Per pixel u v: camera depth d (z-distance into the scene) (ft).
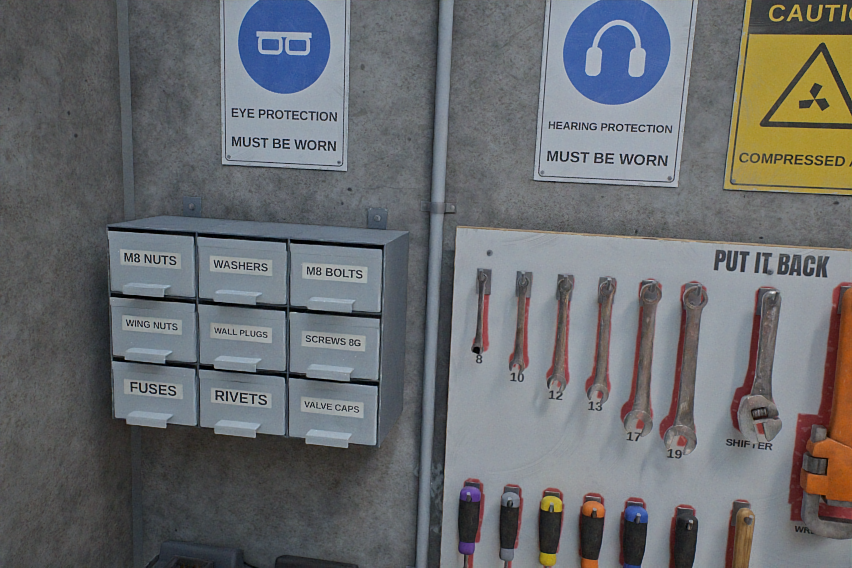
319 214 3.881
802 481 3.440
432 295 3.776
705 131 3.489
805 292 3.420
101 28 3.735
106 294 3.927
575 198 3.642
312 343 3.446
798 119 3.407
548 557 3.695
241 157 3.894
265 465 4.181
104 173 3.836
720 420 3.584
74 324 3.690
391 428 4.013
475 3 3.570
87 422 3.853
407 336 3.910
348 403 3.465
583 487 3.758
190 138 3.933
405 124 3.725
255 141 3.866
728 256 3.451
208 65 3.849
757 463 3.588
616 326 3.593
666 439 3.521
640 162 3.555
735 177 3.494
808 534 3.603
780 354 3.485
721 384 3.554
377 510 4.108
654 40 3.455
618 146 3.560
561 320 3.544
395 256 3.530
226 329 3.509
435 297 3.779
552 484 3.783
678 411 3.500
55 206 3.492
